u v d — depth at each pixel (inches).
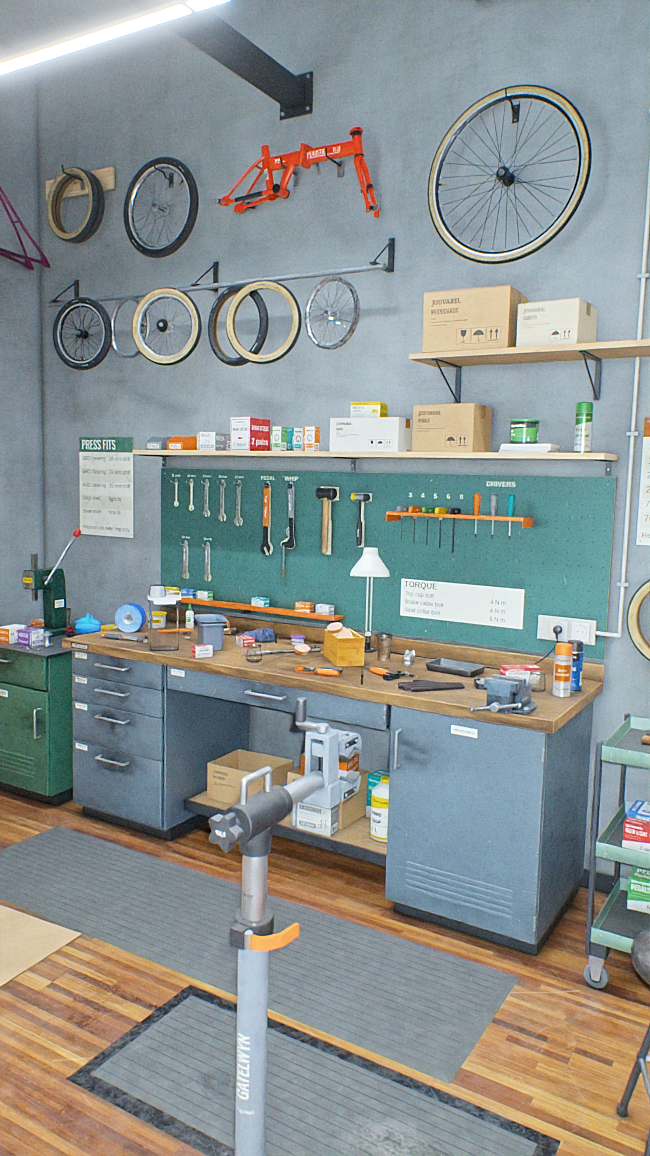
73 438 196.01
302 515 164.72
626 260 131.68
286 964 118.08
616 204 131.76
